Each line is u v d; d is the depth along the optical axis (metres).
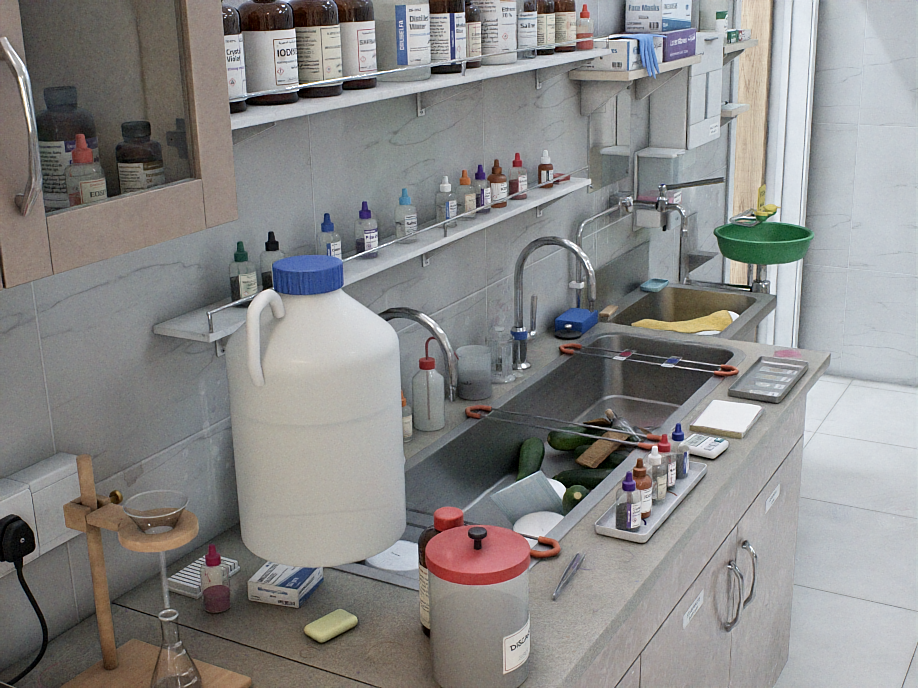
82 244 1.141
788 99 4.853
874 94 4.788
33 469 1.520
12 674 1.523
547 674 1.495
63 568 1.607
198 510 1.838
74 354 1.576
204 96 1.262
